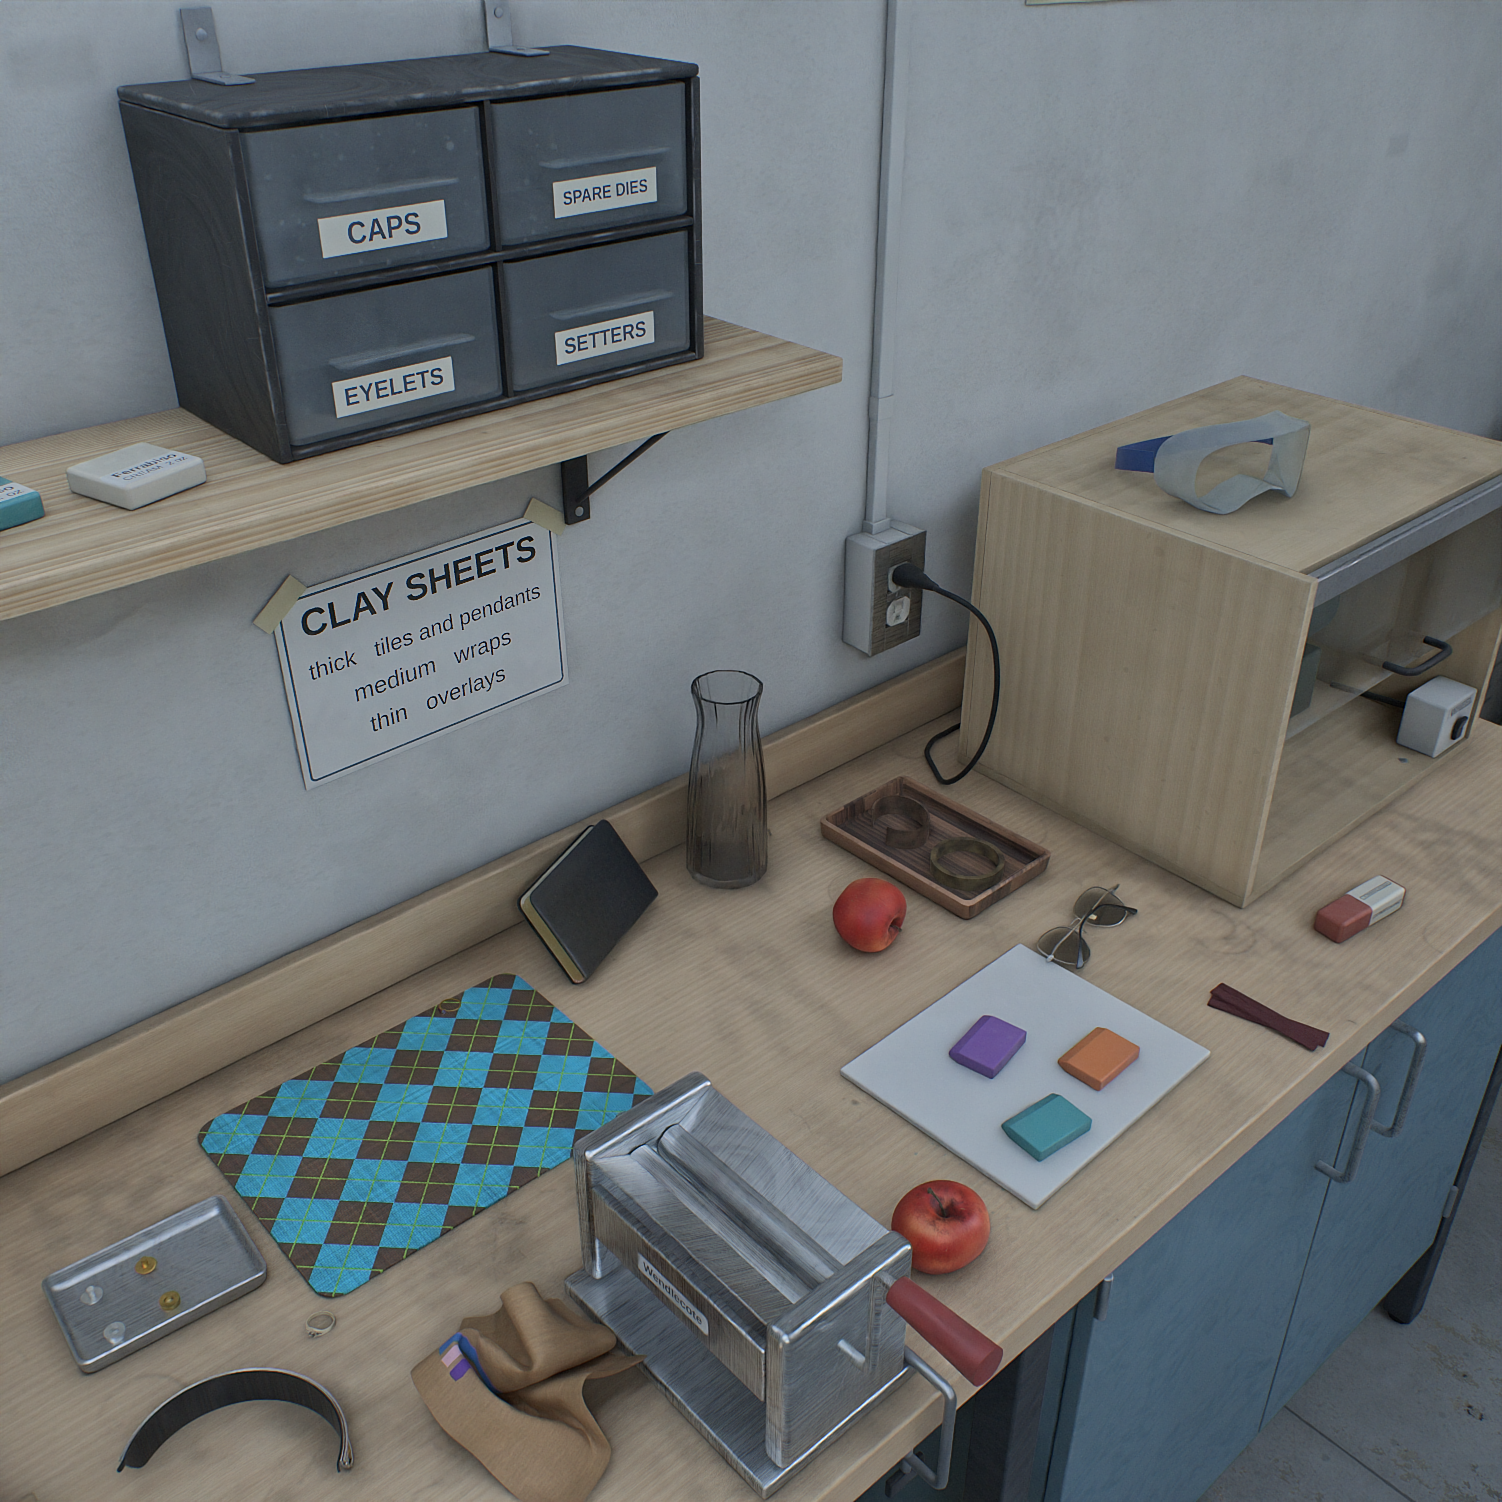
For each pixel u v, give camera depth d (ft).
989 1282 3.474
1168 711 4.635
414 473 2.992
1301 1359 5.721
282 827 3.978
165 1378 3.253
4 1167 3.730
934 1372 3.193
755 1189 3.216
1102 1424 4.393
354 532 3.777
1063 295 5.329
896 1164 3.784
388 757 4.123
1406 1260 6.281
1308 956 4.494
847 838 4.911
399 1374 3.262
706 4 3.866
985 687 5.199
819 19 4.128
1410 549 4.491
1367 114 6.219
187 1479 3.052
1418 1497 6.160
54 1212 3.646
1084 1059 4.022
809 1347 2.877
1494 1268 7.152
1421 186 6.764
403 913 4.291
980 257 4.955
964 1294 3.445
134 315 3.210
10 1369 3.271
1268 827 5.009
